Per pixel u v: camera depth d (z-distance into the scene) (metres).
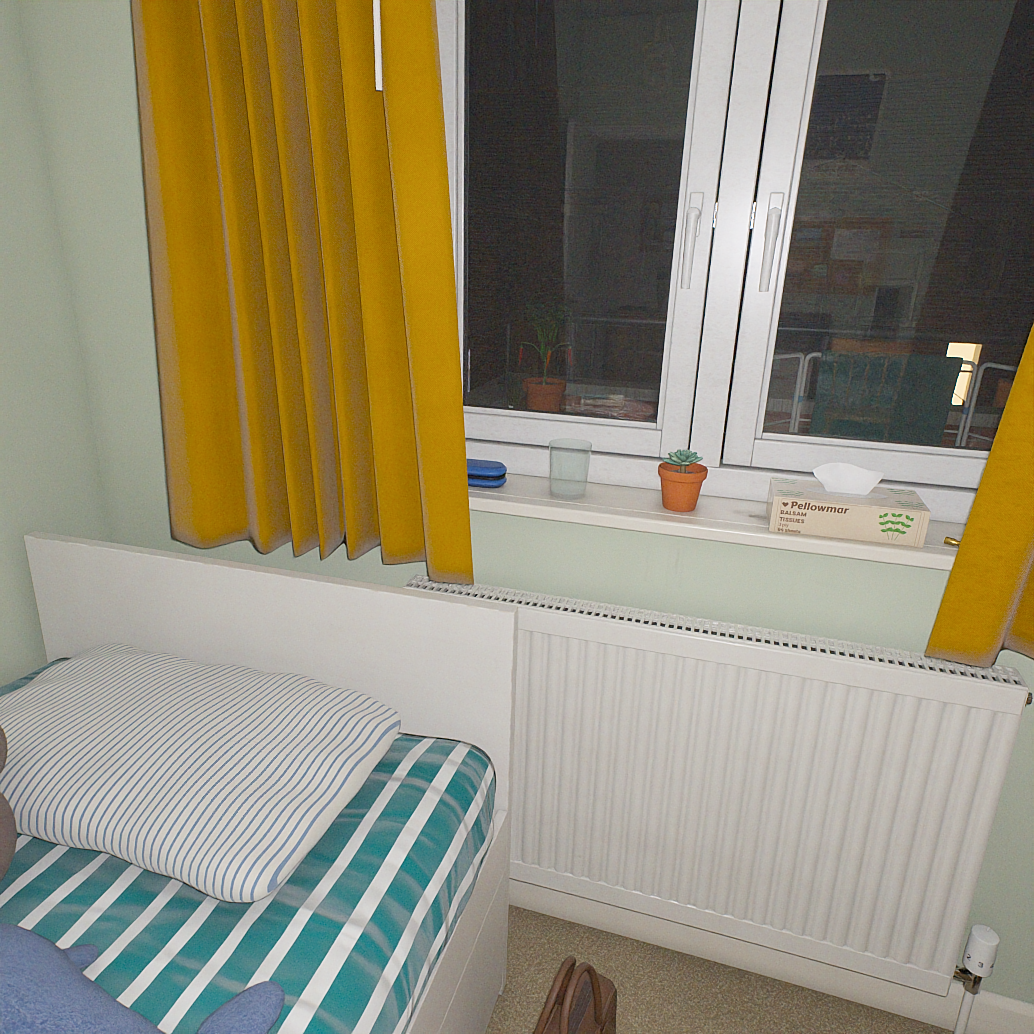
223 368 1.335
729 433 1.409
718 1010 1.491
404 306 1.151
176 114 1.165
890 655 1.245
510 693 1.283
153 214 1.228
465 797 1.196
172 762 1.051
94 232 1.490
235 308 1.249
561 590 1.443
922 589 1.256
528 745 1.459
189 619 1.435
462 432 1.204
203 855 0.944
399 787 1.174
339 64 1.134
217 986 0.871
